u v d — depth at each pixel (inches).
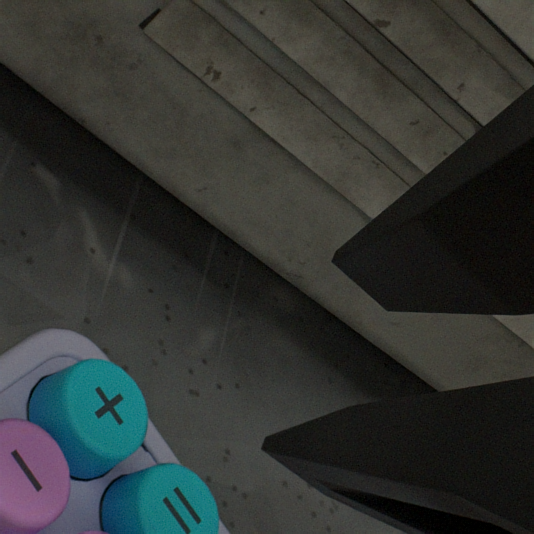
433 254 5.19
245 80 7.96
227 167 8.67
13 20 7.80
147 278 9.23
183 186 8.82
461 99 7.92
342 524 9.68
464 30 7.74
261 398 9.63
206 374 9.27
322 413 10.12
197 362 9.25
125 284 9.02
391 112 8.09
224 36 7.78
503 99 8.00
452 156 5.08
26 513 6.42
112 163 9.48
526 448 3.48
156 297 9.21
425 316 9.71
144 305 9.08
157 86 8.16
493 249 5.10
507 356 10.02
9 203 8.44
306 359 10.28
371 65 7.89
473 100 7.95
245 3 7.47
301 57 7.74
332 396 10.32
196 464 8.76
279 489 9.31
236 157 8.59
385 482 4.05
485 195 4.87
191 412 8.96
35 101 9.09
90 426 7.07
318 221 9.01
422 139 8.25
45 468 6.67
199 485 7.55
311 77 8.06
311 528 9.38
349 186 8.54
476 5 7.39
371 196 8.63
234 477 9.00
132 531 7.11
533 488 3.35
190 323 9.38
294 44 7.69
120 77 8.12
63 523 7.03
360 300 9.61
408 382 11.26
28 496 6.49
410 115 8.14
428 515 4.63
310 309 10.63
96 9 7.72
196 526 7.37
